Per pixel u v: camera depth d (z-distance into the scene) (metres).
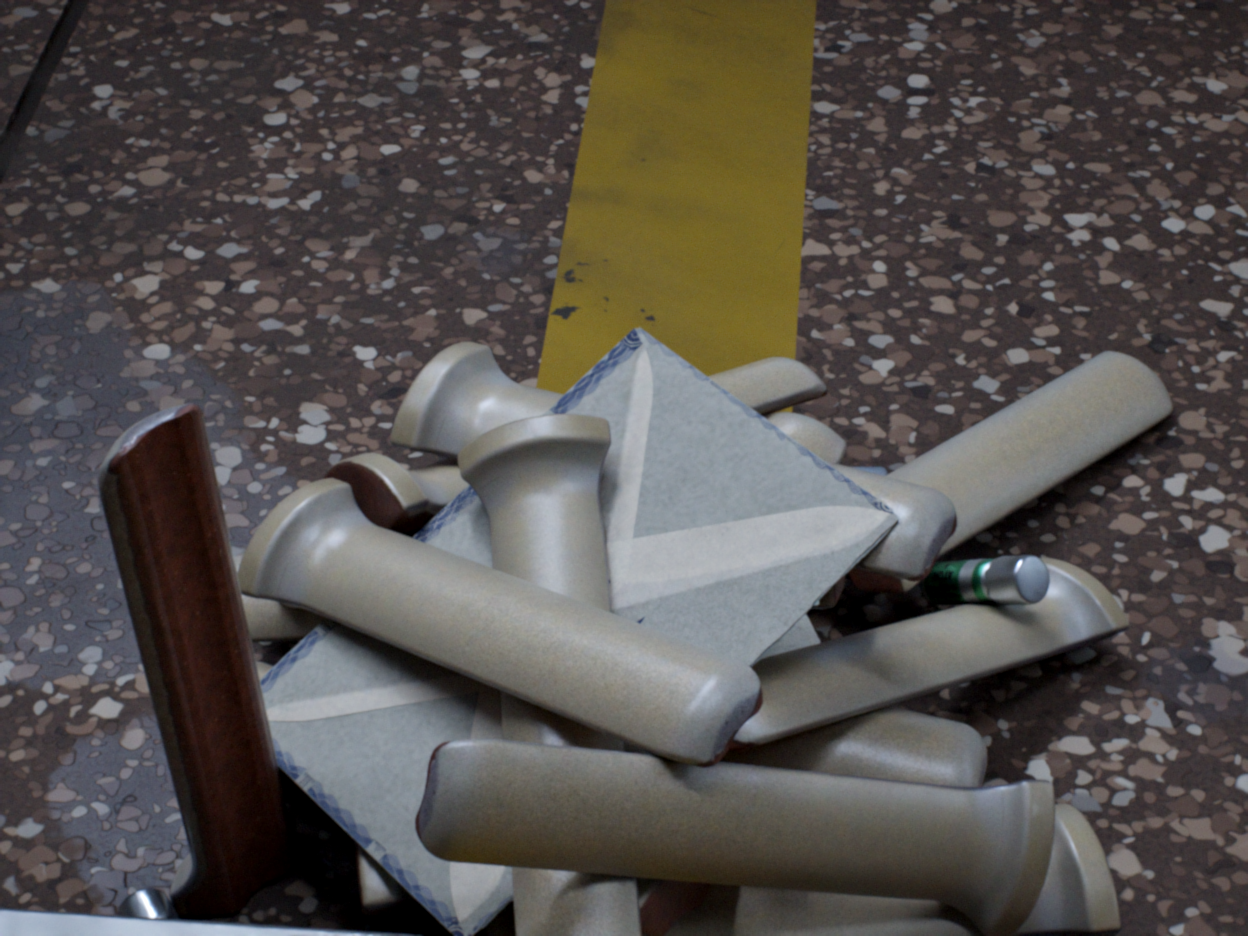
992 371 0.858
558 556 0.671
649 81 0.994
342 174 0.944
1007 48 1.015
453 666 0.655
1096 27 1.027
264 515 0.800
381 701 0.673
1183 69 1.003
